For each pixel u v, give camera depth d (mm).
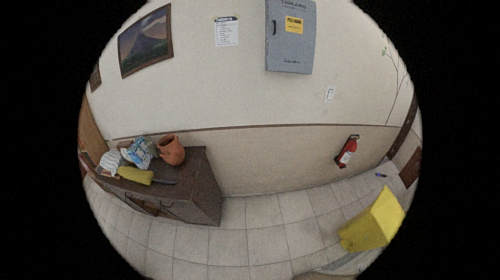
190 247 804
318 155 951
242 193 1273
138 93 482
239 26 366
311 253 738
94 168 584
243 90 569
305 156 939
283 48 393
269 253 803
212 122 674
